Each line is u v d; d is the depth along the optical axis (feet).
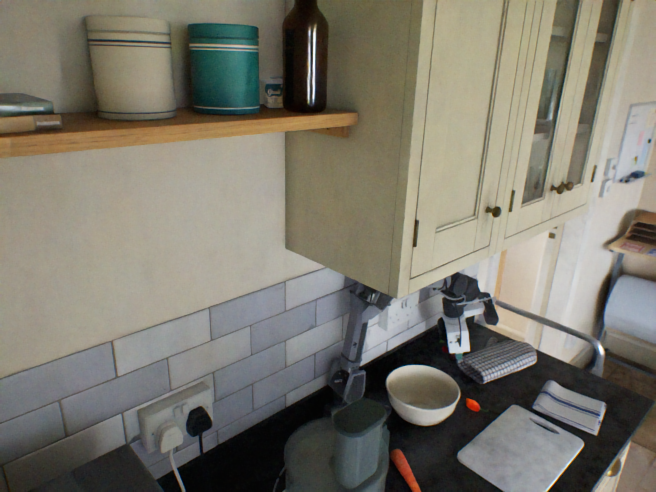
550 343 8.968
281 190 3.514
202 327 3.342
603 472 3.909
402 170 2.705
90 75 2.463
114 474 2.481
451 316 4.679
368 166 2.883
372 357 4.876
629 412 4.597
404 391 4.665
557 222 4.368
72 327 2.757
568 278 8.458
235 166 3.194
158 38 2.150
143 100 2.176
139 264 2.927
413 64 2.501
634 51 7.500
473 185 3.242
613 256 9.868
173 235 3.027
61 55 2.353
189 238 3.110
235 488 3.663
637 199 9.905
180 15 2.684
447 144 2.904
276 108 2.919
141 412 3.152
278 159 3.418
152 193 2.859
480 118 3.071
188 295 3.224
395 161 2.727
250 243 3.456
